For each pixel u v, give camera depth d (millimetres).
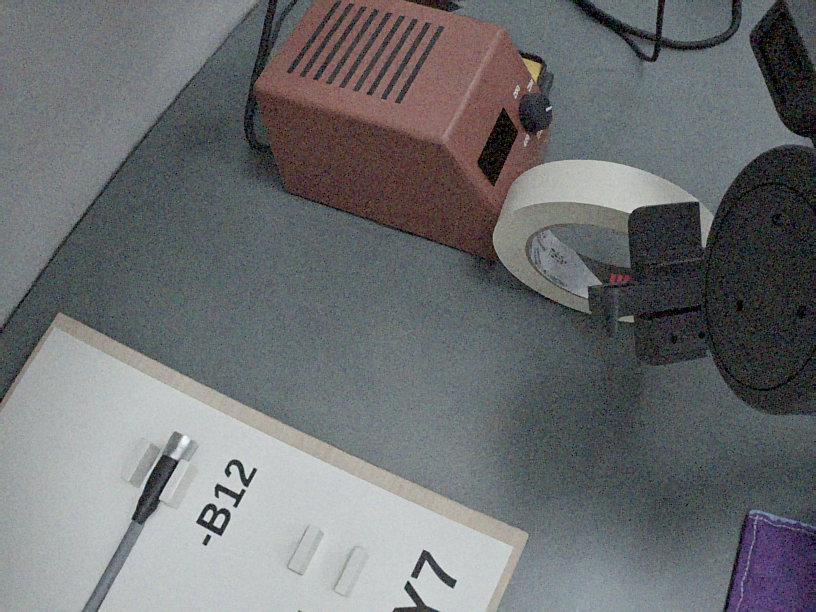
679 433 399
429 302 437
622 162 476
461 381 416
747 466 390
